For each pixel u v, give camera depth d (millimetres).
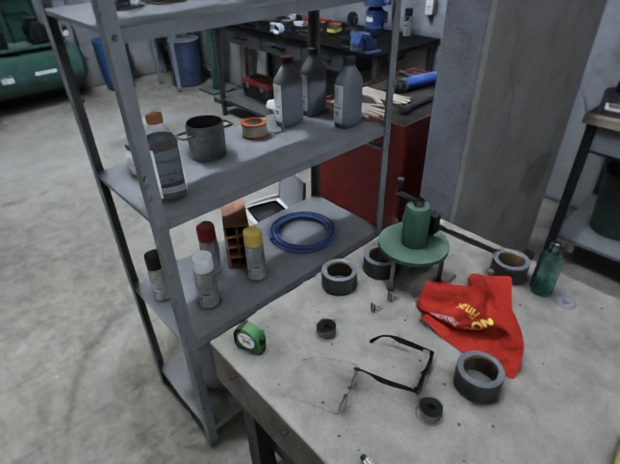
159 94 5137
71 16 984
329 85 4199
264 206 2440
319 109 1707
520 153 1822
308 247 1722
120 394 1858
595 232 2432
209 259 1392
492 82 1403
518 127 1696
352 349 1121
